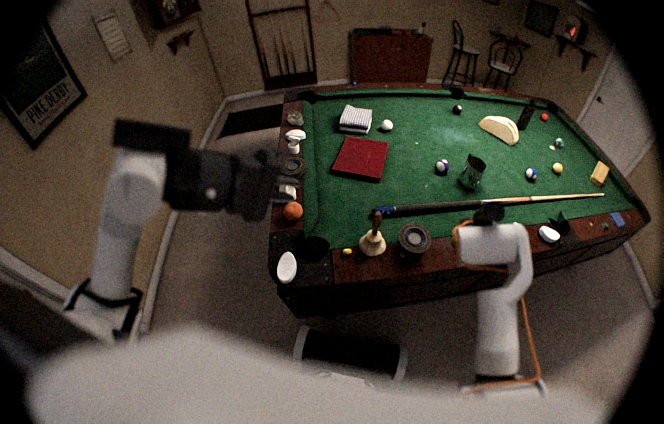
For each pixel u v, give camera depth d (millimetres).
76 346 89
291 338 1321
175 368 60
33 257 610
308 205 826
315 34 2493
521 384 214
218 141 2565
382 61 2546
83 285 258
